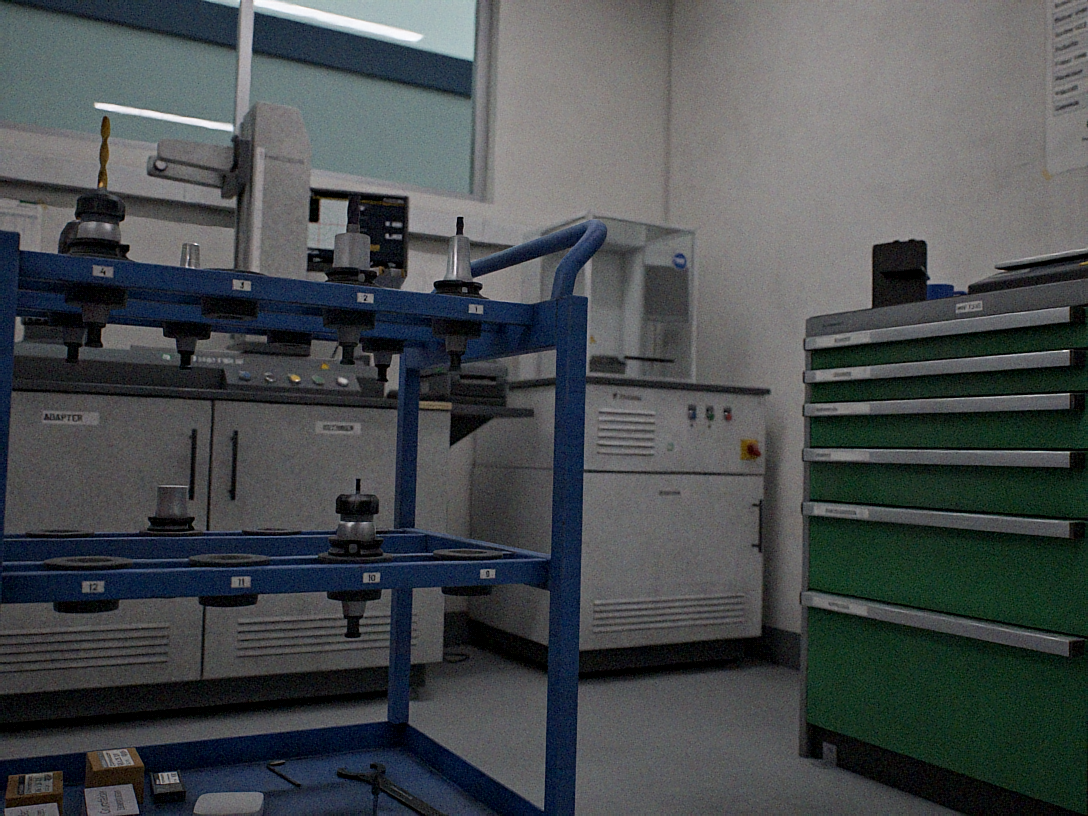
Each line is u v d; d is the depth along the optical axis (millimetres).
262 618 2534
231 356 2637
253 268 2756
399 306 1233
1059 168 2564
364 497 1182
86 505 2348
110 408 2380
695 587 3181
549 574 1254
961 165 2827
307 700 2718
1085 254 1972
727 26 3760
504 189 3694
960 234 2819
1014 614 1867
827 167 3279
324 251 3122
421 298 1247
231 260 3216
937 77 2913
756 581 3300
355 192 3169
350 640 2638
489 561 1221
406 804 1414
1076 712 1752
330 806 1406
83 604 1026
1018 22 2688
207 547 1429
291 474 2582
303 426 2601
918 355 2089
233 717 2523
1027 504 1855
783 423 3399
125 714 2518
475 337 1329
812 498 2331
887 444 2148
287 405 2583
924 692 2032
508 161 3706
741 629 3264
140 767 1391
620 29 3963
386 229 3181
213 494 2487
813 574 2316
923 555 2052
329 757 1631
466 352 1496
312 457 2609
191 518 1465
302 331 1455
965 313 1994
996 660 1894
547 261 3563
